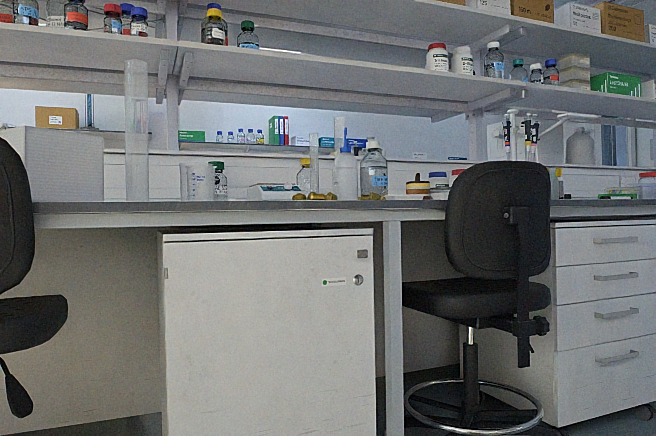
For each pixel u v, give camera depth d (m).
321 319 1.305
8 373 1.007
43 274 1.637
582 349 1.685
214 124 4.905
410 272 2.200
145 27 1.518
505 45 2.399
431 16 2.036
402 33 2.223
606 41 2.352
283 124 4.924
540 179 1.419
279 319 1.260
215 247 1.198
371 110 2.539
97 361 1.699
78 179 1.129
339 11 1.971
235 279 1.217
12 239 0.933
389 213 1.364
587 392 1.694
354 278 1.341
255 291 1.236
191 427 1.171
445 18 2.059
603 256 1.730
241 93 1.974
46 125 4.044
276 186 1.409
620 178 2.768
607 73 2.347
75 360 1.672
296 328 1.277
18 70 1.661
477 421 1.562
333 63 1.750
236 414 1.214
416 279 2.212
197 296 1.180
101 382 1.703
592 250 1.708
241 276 1.222
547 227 1.473
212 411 1.191
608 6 2.337
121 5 1.641
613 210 1.721
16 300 1.171
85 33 1.434
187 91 2.085
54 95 4.347
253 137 5.060
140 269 1.758
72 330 1.669
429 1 1.910
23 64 1.705
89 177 1.155
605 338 1.731
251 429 1.228
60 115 4.086
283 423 1.261
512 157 1.945
